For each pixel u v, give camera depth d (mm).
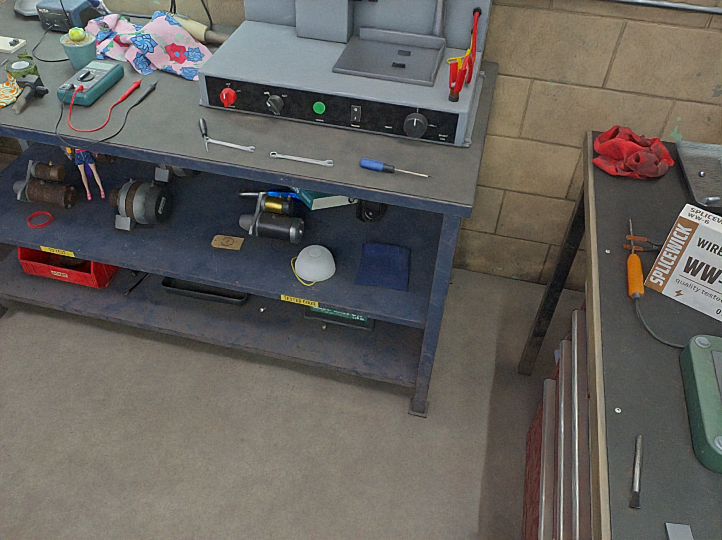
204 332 1985
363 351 1950
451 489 1763
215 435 1862
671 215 1241
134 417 1898
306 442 1855
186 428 1876
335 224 1955
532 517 1434
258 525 1672
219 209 1990
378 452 1839
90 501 1705
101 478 1754
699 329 1025
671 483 827
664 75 1727
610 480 828
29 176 1938
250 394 1970
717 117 1771
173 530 1656
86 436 1846
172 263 1806
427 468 1807
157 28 1705
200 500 1717
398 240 1910
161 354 2072
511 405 1972
